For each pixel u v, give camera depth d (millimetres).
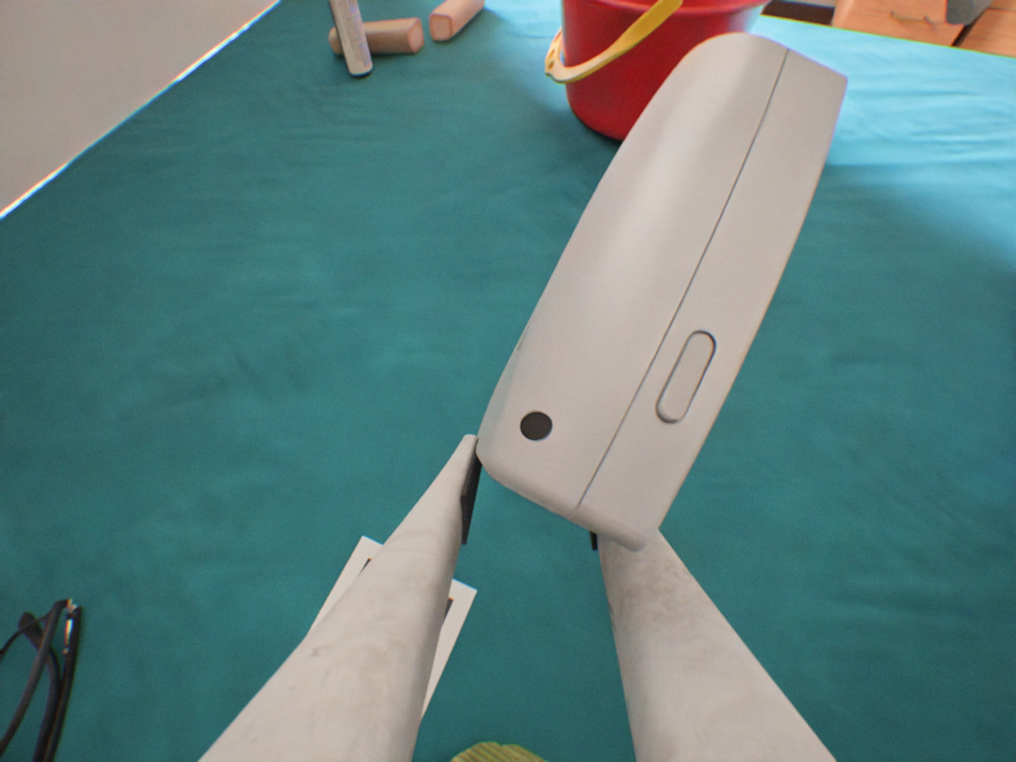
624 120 410
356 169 436
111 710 241
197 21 515
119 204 422
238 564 273
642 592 73
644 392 54
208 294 370
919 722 229
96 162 451
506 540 275
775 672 241
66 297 373
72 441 313
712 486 287
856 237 379
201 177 437
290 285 372
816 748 51
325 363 337
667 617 68
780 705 56
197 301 367
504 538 276
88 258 392
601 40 364
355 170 435
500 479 59
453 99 484
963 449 294
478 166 433
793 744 51
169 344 348
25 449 311
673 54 355
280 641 254
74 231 408
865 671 240
